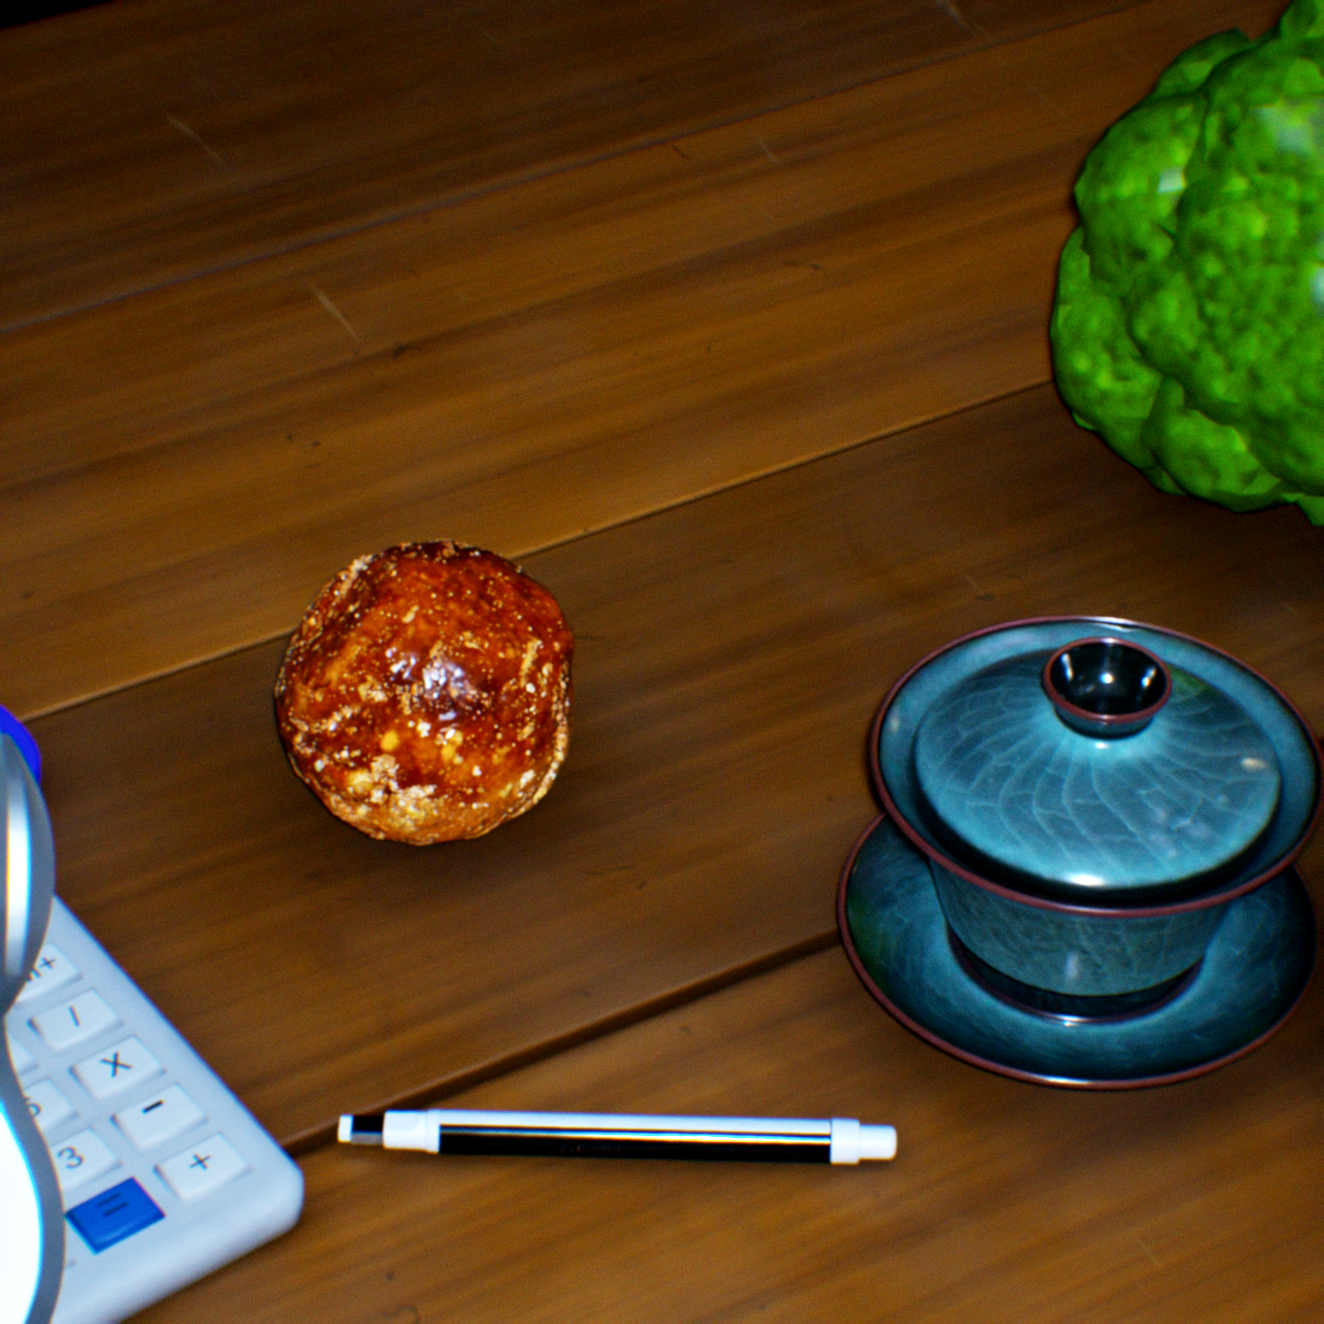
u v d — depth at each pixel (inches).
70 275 42.61
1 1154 17.98
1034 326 42.25
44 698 36.92
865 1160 32.46
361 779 34.05
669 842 35.54
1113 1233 31.88
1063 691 32.47
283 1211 31.39
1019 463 40.28
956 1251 31.68
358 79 46.02
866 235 43.60
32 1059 32.18
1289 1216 32.07
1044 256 43.34
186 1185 31.25
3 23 52.35
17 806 18.42
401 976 34.07
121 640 37.63
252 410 40.68
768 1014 33.79
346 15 47.20
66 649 37.50
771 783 36.22
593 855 35.37
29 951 18.50
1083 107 45.89
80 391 40.87
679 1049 33.43
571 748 36.54
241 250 43.12
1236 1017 33.20
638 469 40.02
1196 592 38.64
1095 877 31.59
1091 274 38.49
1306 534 39.44
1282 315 36.45
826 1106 32.94
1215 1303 31.31
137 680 37.19
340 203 43.88
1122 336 38.30
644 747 36.58
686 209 43.93
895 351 41.81
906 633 38.02
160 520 39.15
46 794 35.85
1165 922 32.00
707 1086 33.09
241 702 36.96
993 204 44.17
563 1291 31.25
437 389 41.05
